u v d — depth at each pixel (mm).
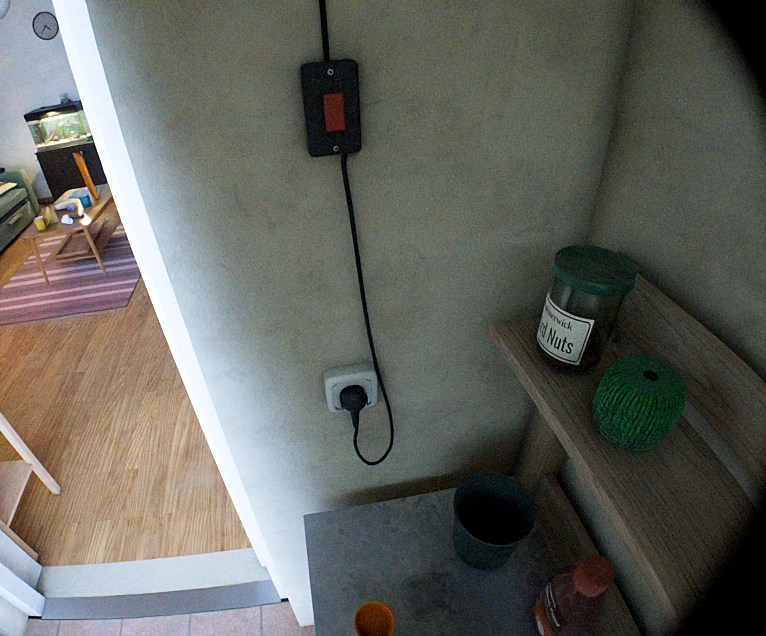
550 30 416
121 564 1505
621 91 457
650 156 434
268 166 465
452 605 622
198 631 1306
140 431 2045
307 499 850
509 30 413
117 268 3465
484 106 456
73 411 2182
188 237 499
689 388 386
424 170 490
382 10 391
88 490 1781
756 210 317
